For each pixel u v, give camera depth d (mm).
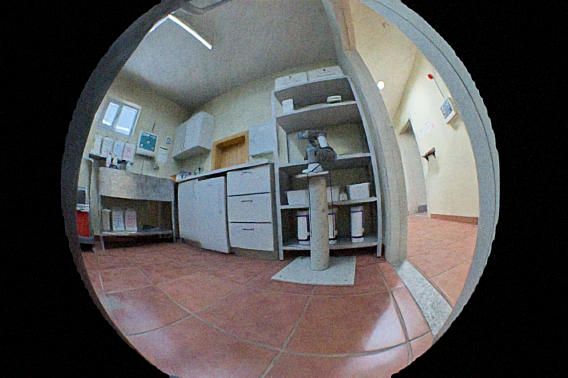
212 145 2353
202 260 1266
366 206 1486
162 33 763
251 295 711
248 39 1369
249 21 1063
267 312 549
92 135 809
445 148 1291
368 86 1049
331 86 1446
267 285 844
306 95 1637
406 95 2074
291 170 1577
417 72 1313
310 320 467
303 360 241
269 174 1398
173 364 106
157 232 1528
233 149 2387
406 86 1918
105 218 918
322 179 1083
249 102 2195
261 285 844
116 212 1066
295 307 583
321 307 555
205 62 1625
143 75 1321
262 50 1605
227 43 1373
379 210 1076
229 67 1855
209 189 1623
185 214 1797
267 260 1361
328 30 1202
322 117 1518
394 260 862
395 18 149
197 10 122
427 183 2029
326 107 1331
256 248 1371
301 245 1330
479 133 81
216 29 1081
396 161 931
